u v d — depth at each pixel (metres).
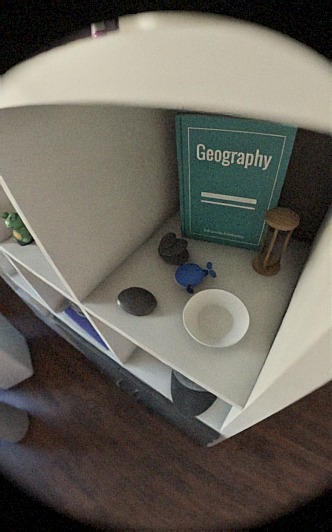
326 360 0.134
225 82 0.068
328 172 0.383
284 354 0.204
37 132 0.251
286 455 1.061
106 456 1.114
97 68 0.087
